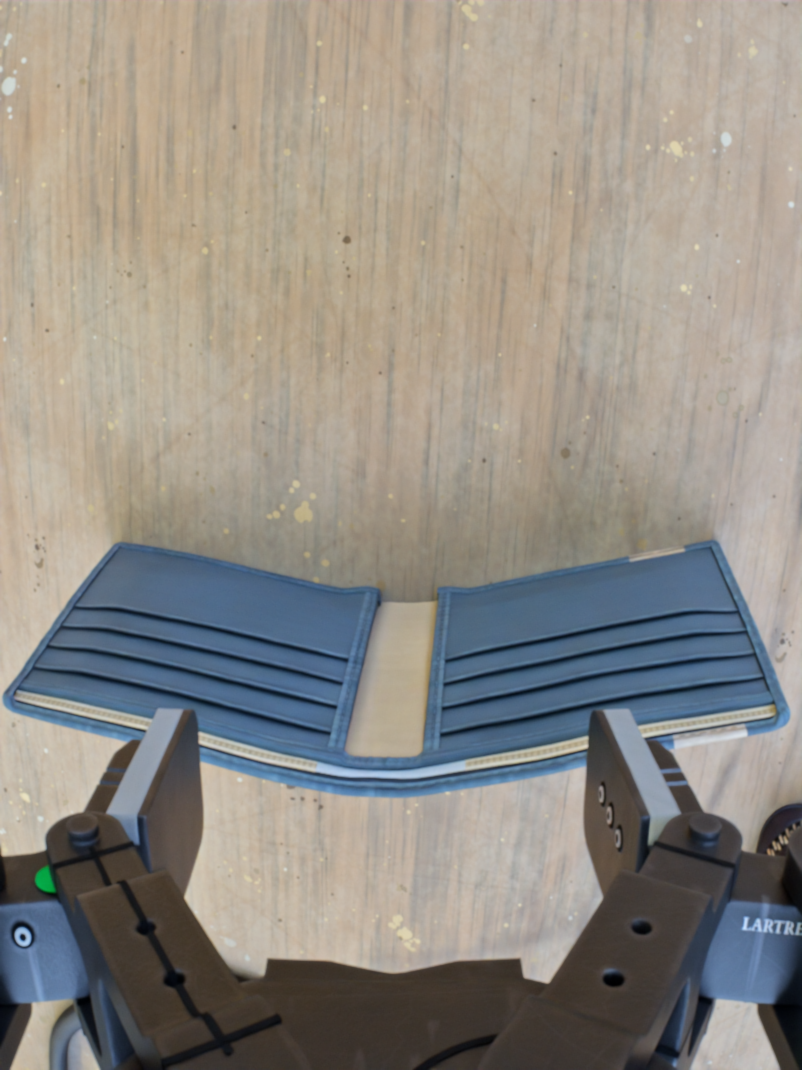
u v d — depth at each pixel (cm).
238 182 22.2
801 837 11.7
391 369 23.4
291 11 20.7
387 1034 8.9
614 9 20.0
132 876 11.0
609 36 20.3
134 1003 8.1
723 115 20.5
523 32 20.5
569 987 8.6
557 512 24.2
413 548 24.9
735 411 22.8
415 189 21.9
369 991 9.5
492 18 20.4
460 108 21.2
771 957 11.3
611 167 21.3
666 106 20.7
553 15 20.3
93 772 28.3
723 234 21.5
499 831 27.5
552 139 21.2
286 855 28.5
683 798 13.9
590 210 21.7
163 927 9.3
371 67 21.1
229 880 29.1
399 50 20.9
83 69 21.5
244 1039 7.5
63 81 21.6
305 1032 8.8
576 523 24.2
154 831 12.9
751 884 11.7
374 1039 8.8
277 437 24.2
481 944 28.9
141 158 22.2
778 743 25.7
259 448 24.4
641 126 20.9
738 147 20.7
